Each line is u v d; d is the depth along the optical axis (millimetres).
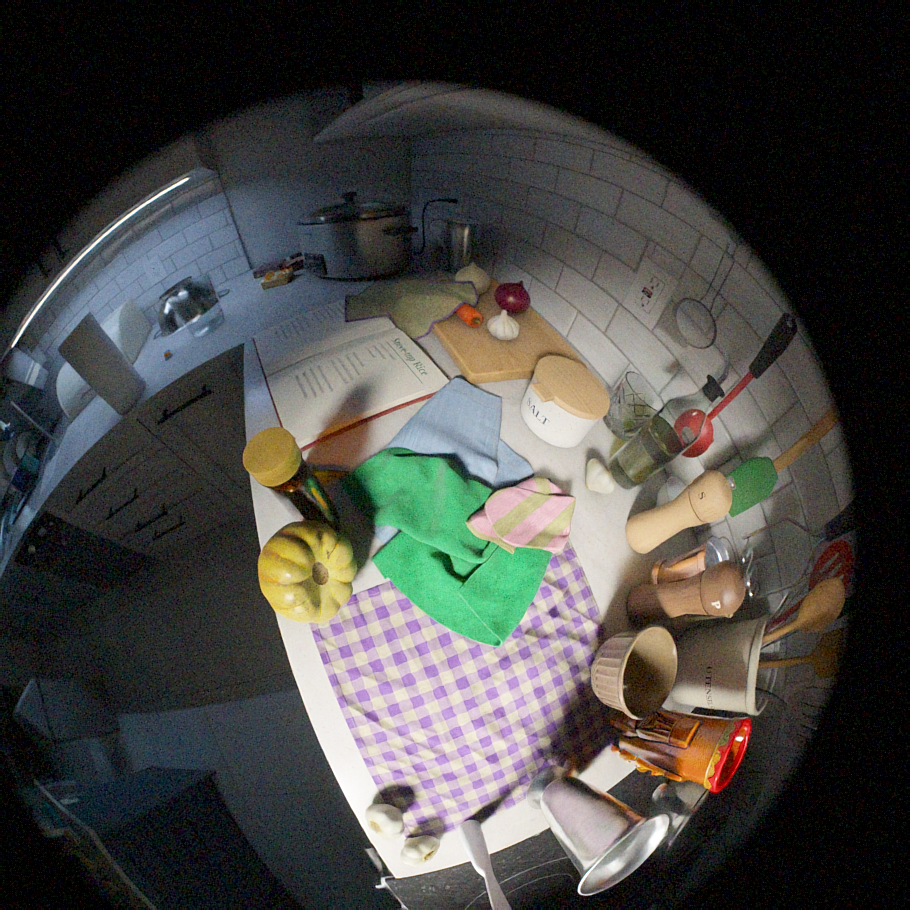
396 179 402
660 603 224
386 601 295
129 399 410
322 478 338
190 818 590
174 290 412
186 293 446
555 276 338
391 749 250
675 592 204
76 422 465
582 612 282
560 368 288
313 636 286
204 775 870
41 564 527
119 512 702
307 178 326
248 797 916
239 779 947
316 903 649
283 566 211
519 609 273
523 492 301
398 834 187
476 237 437
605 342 336
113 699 1021
